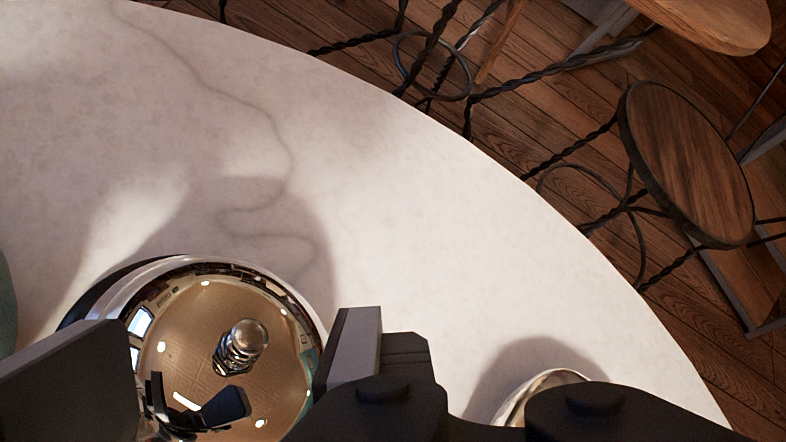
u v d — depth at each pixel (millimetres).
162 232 179
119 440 92
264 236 196
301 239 202
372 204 224
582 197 1557
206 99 211
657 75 2189
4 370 69
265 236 196
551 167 1223
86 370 84
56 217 165
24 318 147
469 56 1624
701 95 2321
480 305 225
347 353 71
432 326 210
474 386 206
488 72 1534
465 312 220
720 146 1082
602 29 1689
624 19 2053
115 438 90
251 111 219
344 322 86
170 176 190
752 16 641
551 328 237
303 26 1366
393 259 217
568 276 257
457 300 221
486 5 1810
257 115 219
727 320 1627
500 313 228
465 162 261
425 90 927
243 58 229
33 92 179
